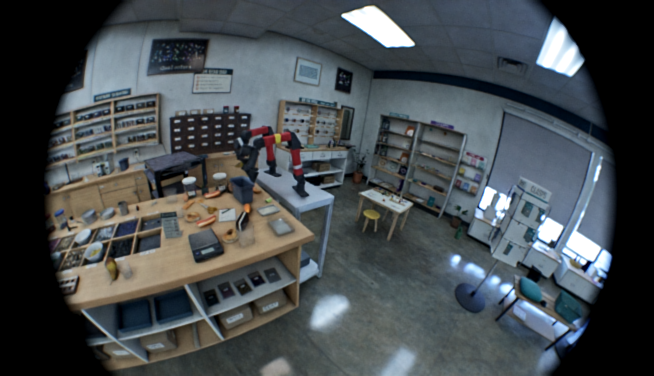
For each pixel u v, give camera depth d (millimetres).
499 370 605
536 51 680
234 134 2452
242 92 2428
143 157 1688
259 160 3163
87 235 389
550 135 1530
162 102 1617
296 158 1255
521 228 1007
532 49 703
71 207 657
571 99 790
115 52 696
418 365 901
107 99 926
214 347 852
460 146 3033
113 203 1213
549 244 1642
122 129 1227
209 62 1834
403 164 3826
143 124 1471
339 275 1844
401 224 2791
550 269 1412
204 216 955
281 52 2499
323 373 869
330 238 2439
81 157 795
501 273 1845
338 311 1422
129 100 1207
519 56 976
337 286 1700
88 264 312
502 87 2023
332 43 2679
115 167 1359
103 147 1091
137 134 1450
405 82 3560
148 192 1599
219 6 1004
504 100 2083
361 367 929
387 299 1582
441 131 3267
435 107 3231
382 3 1216
